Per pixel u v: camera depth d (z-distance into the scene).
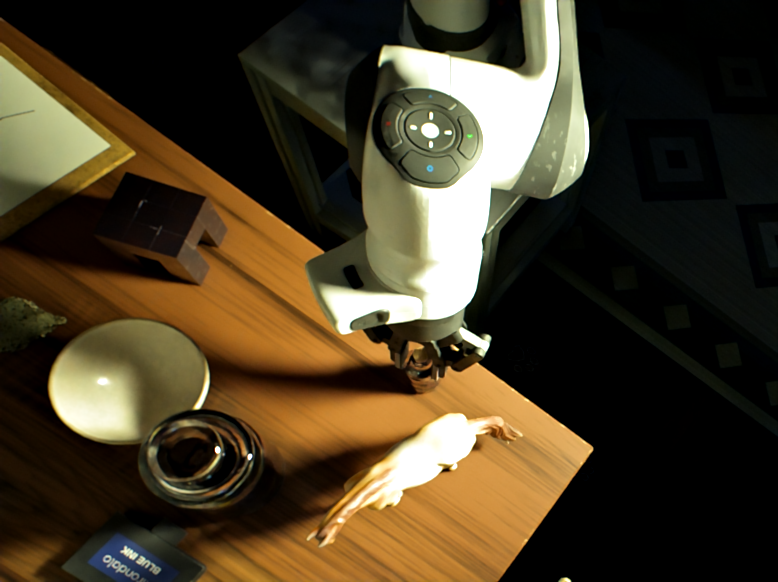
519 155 0.536
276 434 0.751
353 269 0.541
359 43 1.066
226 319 0.764
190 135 1.513
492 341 1.612
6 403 0.683
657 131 1.896
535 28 0.525
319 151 1.593
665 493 1.653
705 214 1.879
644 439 1.670
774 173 1.988
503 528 0.801
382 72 0.492
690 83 1.972
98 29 1.508
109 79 1.490
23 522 0.665
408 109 0.442
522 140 0.530
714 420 1.741
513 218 1.448
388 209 0.459
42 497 0.674
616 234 1.778
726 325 1.815
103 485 0.692
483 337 0.678
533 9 0.520
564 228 1.687
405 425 0.795
